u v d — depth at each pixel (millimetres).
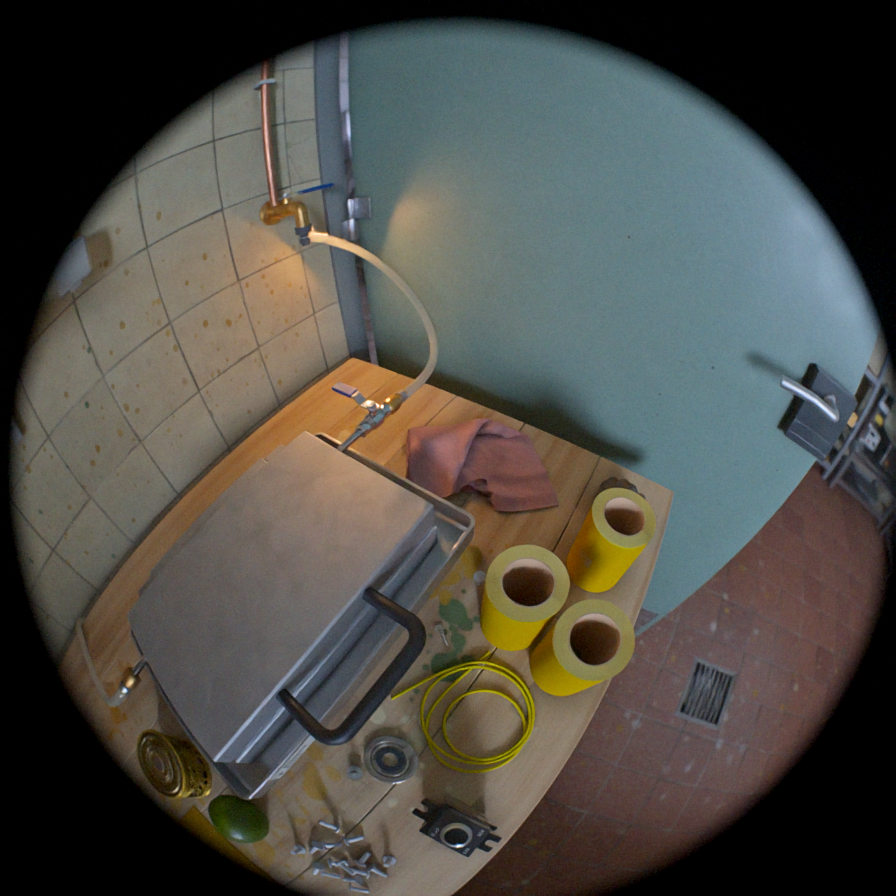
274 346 655
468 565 452
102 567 414
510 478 541
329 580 334
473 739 309
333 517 384
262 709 243
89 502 371
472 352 727
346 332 806
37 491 247
